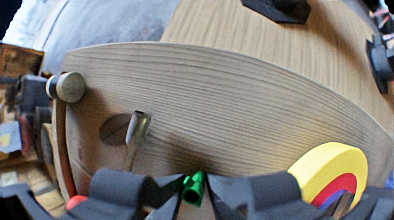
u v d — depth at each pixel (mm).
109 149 123
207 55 103
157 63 110
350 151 58
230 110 101
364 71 165
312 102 89
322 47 196
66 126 142
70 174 129
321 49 197
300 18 192
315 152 81
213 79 103
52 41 1653
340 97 83
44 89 484
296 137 93
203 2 236
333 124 86
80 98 131
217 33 236
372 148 70
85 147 132
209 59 102
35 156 428
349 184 57
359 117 77
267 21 216
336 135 85
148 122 98
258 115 98
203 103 105
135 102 115
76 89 113
